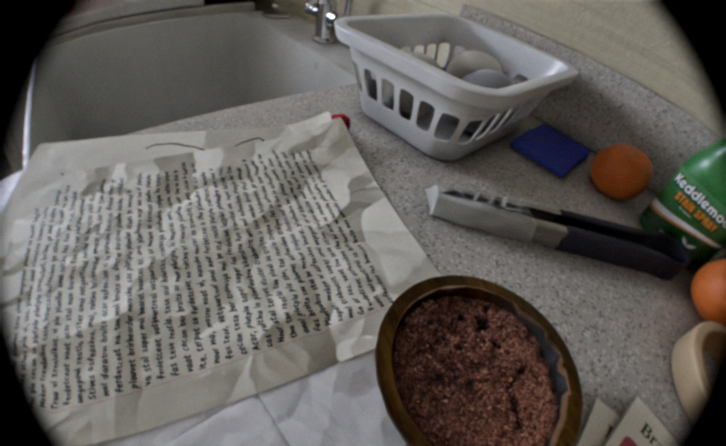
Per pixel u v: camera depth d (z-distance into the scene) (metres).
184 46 0.710
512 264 0.246
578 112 0.402
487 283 0.176
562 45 0.385
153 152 0.269
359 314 0.196
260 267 0.207
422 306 0.168
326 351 0.178
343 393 0.165
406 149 0.334
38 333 0.152
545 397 0.143
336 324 0.189
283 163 0.283
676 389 0.188
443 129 0.370
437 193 0.256
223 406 0.151
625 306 0.235
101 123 0.684
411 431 0.121
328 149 0.300
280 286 0.200
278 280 0.203
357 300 0.202
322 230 0.237
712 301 0.217
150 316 0.173
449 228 0.262
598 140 0.397
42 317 0.158
